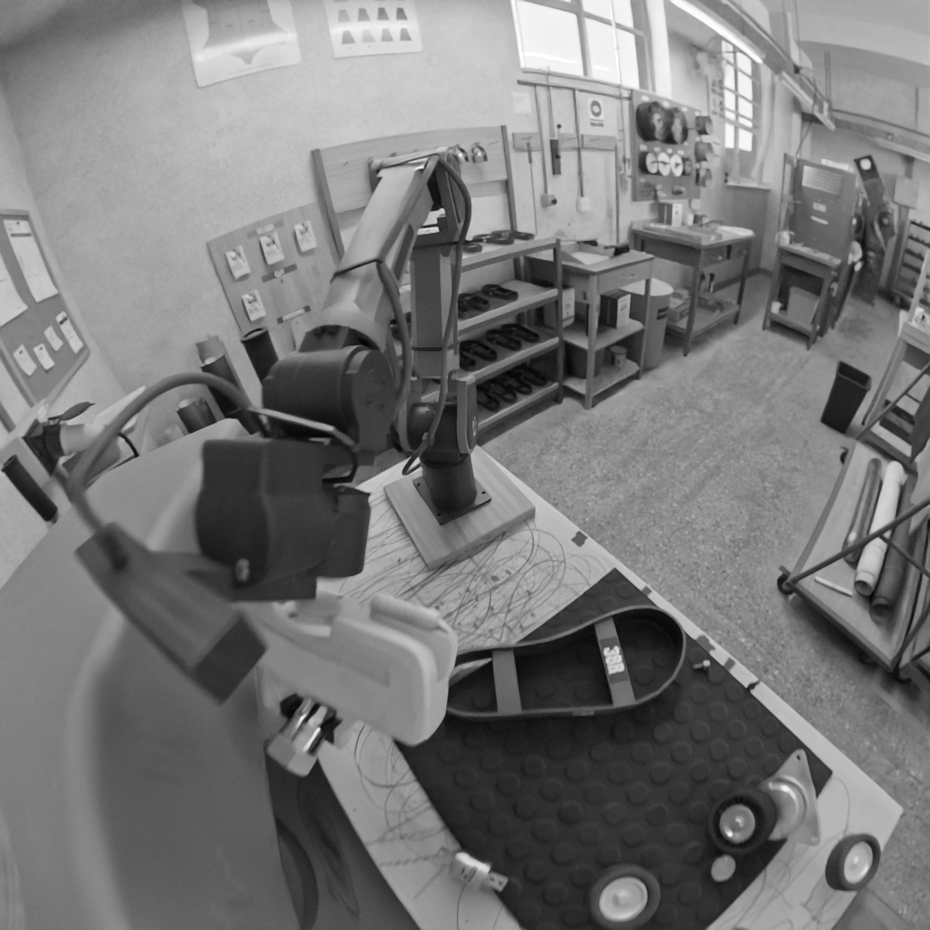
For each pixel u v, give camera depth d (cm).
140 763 13.3
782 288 272.0
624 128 184.7
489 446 216.5
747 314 313.2
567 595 43.7
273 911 14.0
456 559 49.8
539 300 184.6
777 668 103.3
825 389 213.5
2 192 45.5
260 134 106.1
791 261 230.1
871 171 230.9
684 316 265.2
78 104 56.3
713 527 154.5
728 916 14.3
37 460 50.1
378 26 97.1
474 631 42.2
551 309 218.4
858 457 144.4
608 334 213.9
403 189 29.0
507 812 27.1
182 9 54.8
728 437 194.0
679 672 33.9
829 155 336.8
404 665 20.9
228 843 15.5
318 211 136.8
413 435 45.5
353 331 23.7
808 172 187.7
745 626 118.9
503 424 229.1
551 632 40.2
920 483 74.8
